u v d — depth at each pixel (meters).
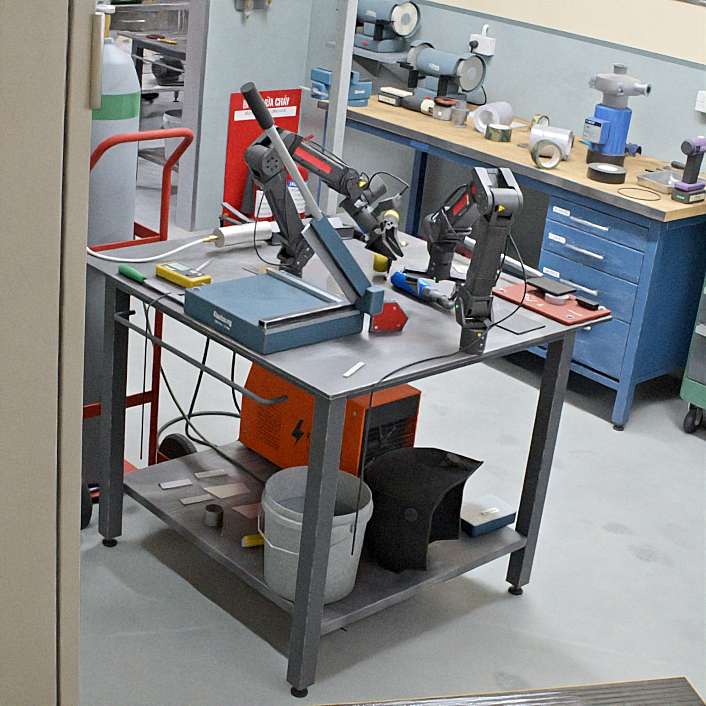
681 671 3.298
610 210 4.513
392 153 6.208
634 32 5.057
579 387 5.038
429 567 3.290
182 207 6.422
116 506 3.552
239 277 3.255
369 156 6.330
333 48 5.978
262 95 6.396
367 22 5.912
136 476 3.584
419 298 3.243
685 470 4.431
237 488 3.576
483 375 5.054
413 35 5.950
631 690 2.139
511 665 3.260
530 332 3.095
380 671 3.184
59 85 0.768
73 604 0.931
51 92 0.766
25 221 0.787
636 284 4.501
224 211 6.502
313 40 6.464
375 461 3.237
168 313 3.122
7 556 0.870
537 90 5.480
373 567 3.263
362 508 3.148
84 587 3.395
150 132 3.307
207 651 3.189
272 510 3.015
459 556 3.355
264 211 6.442
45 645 0.923
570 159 4.900
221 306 2.877
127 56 3.426
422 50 5.643
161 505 3.447
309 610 2.942
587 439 4.592
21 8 0.732
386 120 5.219
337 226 3.683
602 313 3.248
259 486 3.604
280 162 3.022
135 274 3.143
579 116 5.343
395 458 3.197
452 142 4.971
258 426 3.729
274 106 6.475
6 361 0.814
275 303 2.930
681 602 3.618
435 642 3.325
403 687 3.131
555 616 3.493
